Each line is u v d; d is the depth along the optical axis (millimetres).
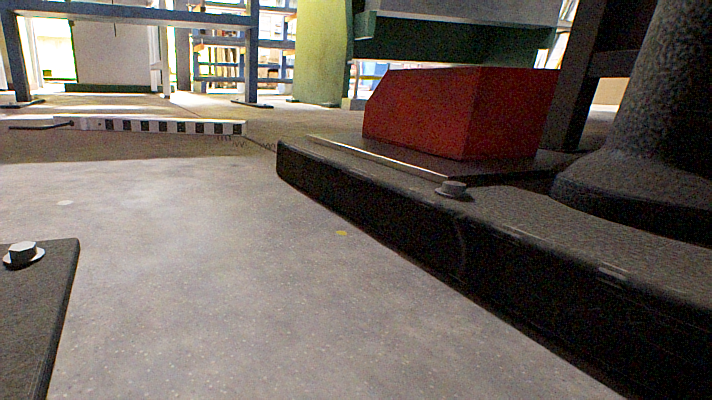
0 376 143
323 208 383
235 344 182
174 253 277
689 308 138
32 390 137
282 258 272
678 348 141
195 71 4063
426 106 372
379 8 1671
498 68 318
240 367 168
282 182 479
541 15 1948
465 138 333
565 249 179
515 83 329
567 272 175
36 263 230
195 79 3836
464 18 1824
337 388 157
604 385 161
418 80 379
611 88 3028
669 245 184
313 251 285
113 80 3442
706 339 135
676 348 142
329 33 1941
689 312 138
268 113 1522
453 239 236
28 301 191
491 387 159
